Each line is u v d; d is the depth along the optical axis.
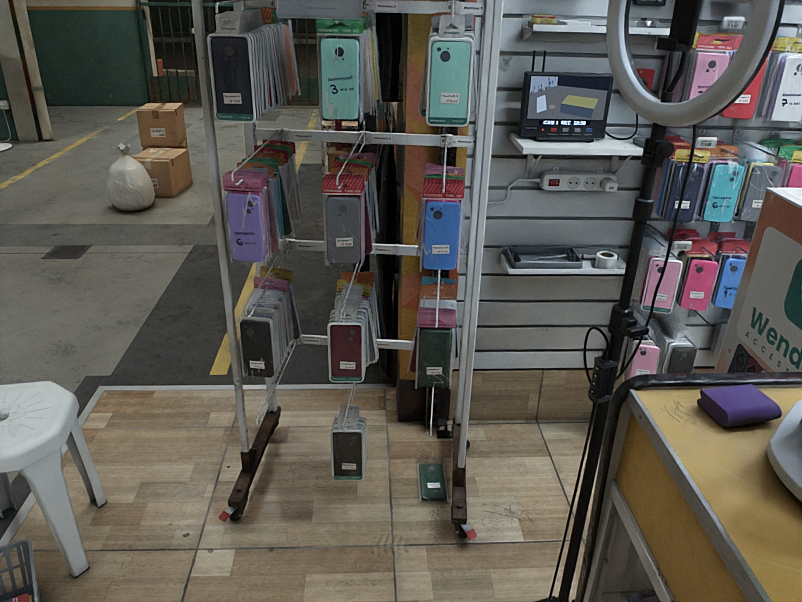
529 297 2.188
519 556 1.838
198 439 2.277
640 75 1.830
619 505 0.783
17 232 4.074
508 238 2.086
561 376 2.343
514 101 1.888
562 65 1.848
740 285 1.129
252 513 1.966
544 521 1.962
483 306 2.195
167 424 2.349
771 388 0.757
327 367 2.722
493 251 2.104
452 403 2.374
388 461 2.196
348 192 1.473
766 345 1.055
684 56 0.770
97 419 2.365
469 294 1.994
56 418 1.644
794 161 1.824
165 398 2.495
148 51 7.903
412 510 1.993
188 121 7.347
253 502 2.008
